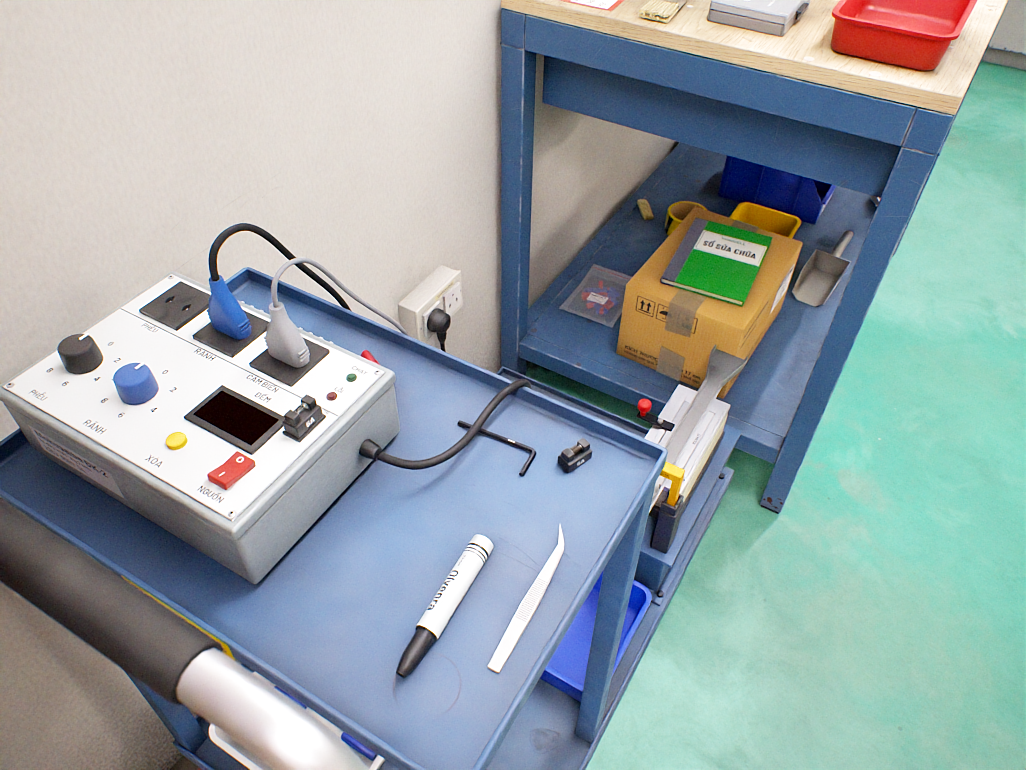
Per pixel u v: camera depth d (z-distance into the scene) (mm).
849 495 1492
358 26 899
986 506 1478
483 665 526
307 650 532
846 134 1034
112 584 372
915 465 1544
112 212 715
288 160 882
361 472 637
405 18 965
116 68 668
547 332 1566
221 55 753
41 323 696
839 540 1422
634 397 1468
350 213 1014
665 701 1216
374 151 1009
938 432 1604
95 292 731
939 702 1221
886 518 1457
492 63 1175
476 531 599
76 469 608
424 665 525
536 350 1531
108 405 580
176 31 703
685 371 1451
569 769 1003
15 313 672
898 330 1820
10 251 648
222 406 576
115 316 648
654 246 1771
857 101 945
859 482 1514
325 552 585
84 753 967
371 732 495
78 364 594
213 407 575
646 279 1414
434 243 1225
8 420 704
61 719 909
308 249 969
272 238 632
